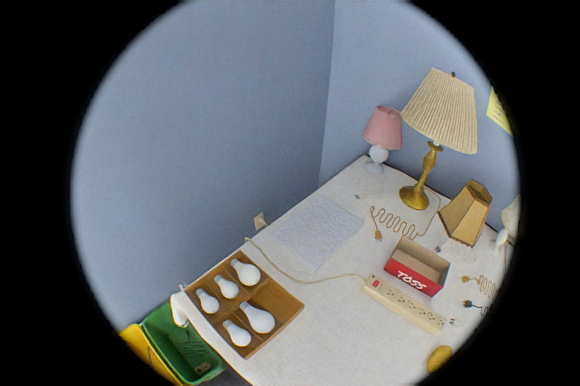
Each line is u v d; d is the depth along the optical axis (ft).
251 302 1.743
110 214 1.897
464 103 1.535
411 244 2.046
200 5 1.450
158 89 1.783
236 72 2.433
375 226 2.471
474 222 2.070
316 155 4.945
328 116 4.438
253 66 2.566
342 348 1.445
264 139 3.465
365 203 2.762
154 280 2.863
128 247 2.273
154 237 2.606
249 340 1.392
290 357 1.388
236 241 4.174
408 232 2.400
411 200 2.723
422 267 2.004
